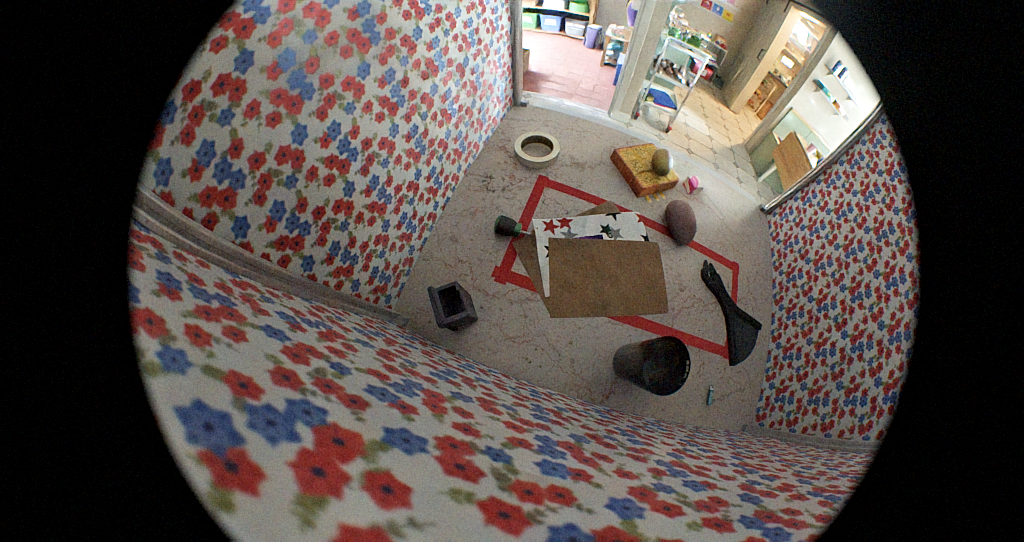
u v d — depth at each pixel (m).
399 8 0.141
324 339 0.134
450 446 0.090
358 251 0.290
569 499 0.072
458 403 0.156
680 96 2.016
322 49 0.104
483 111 0.463
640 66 1.227
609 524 0.055
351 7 0.094
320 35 0.091
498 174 0.520
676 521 0.053
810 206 0.316
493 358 0.409
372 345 0.193
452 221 0.485
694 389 0.382
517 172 0.521
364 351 0.164
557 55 2.172
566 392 0.391
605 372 0.400
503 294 0.442
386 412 0.093
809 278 0.307
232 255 0.099
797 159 1.007
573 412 0.261
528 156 0.505
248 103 0.070
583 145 0.550
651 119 1.817
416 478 0.057
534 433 0.149
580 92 1.902
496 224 0.445
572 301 0.435
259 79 0.067
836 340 0.187
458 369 0.276
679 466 0.126
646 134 1.743
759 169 1.631
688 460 0.141
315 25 0.078
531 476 0.086
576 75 2.012
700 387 0.383
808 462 0.080
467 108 0.401
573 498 0.073
